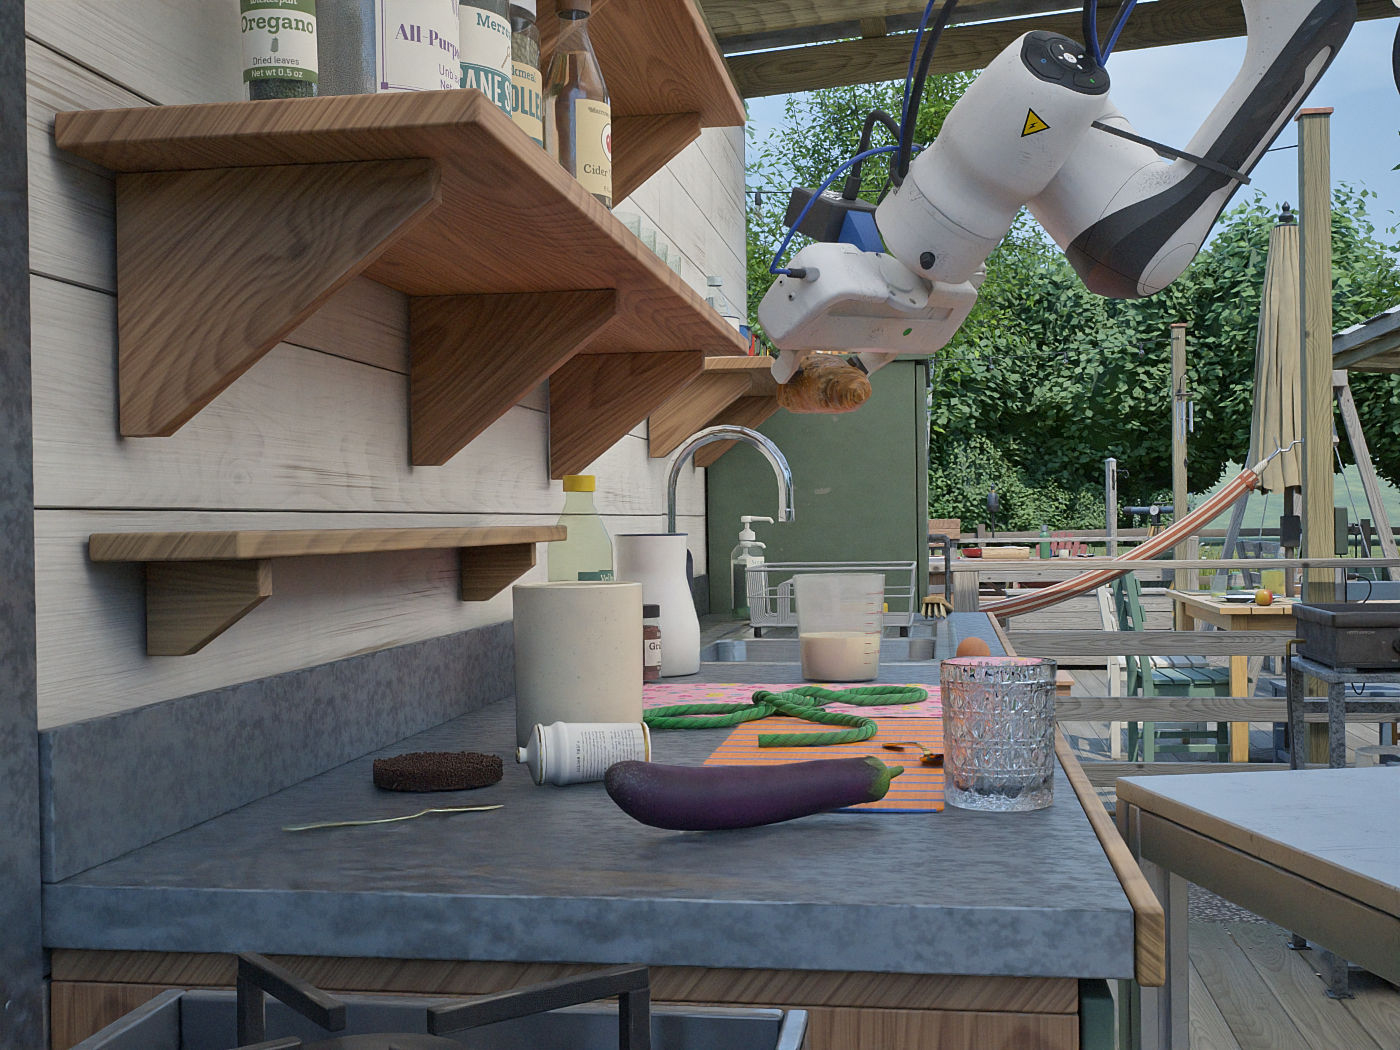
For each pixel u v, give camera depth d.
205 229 1.004
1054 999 0.841
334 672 1.342
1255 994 3.612
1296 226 6.801
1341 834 0.979
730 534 3.578
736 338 2.055
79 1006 0.927
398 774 1.212
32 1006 0.902
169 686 1.088
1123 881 0.886
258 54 0.937
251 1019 0.726
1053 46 1.086
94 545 0.976
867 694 1.812
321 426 1.362
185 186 1.006
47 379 0.943
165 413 1.010
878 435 3.525
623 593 1.401
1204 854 1.064
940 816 1.086
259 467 1.236
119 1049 0.733
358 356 1.453
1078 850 0.969
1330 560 5.345
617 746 1.226
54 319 0.952
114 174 1.024
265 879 0.921
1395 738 6.644
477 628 1.768
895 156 1.157
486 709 1.755
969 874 0.908
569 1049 0.759
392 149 0.962
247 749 1.172
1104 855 0.955
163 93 1.090
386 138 0.935
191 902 0.903
